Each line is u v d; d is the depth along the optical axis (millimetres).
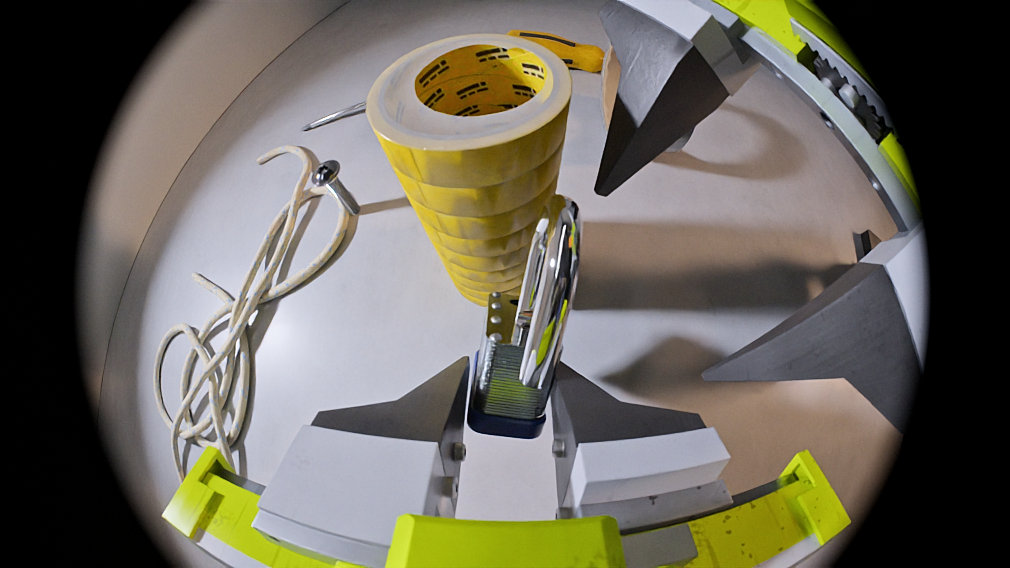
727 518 51
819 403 167
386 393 191
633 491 61
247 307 196
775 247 208
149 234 258
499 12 324
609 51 199
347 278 216
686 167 233
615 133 90
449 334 201
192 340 191
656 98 71
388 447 67
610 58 206
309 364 199
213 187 262
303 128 265
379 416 79
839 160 242
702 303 199
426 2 353
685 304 199
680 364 188
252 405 190
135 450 170
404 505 53
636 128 82
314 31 362
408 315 206
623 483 59
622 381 187
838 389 167
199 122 281
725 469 163
